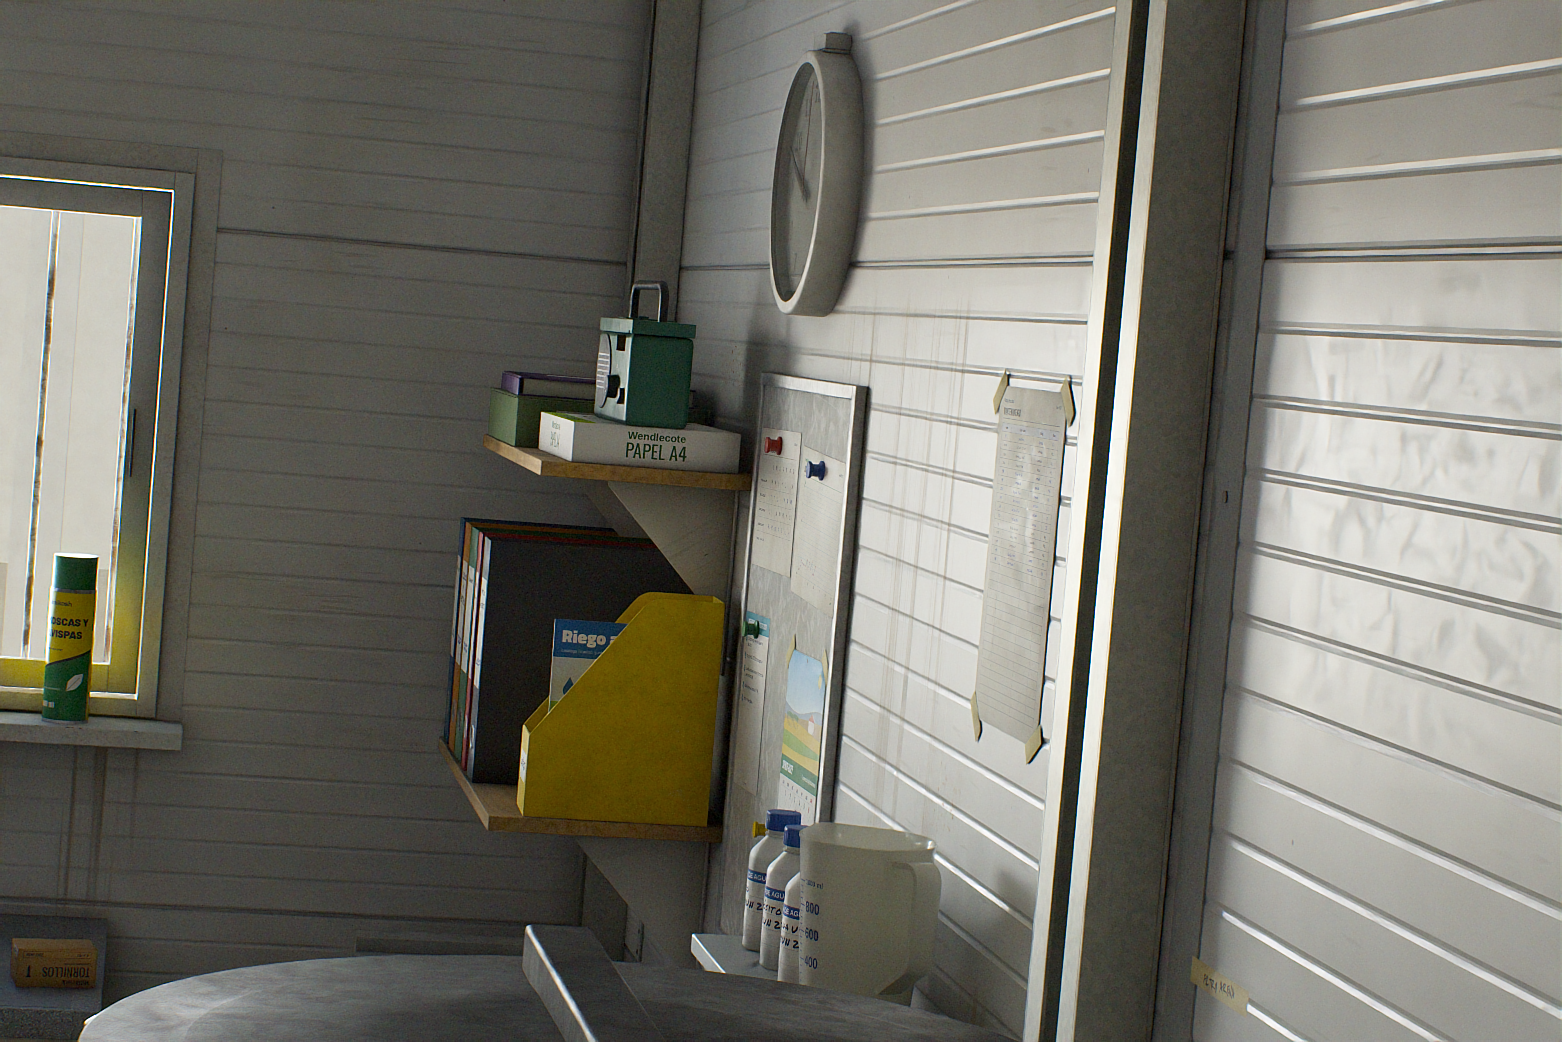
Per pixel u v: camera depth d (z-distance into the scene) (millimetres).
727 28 4388
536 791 3926
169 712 4671
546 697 4177
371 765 4735
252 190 4641
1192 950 2230
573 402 4562
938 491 3042
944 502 3016
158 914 4691
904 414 3203
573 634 4001
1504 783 1749
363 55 4657
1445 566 1850
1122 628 2278
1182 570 2283
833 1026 1345
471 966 1427
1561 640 1692
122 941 4684
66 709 4541
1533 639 1726
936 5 3190
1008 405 2811
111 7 4583
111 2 4583
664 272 4634
